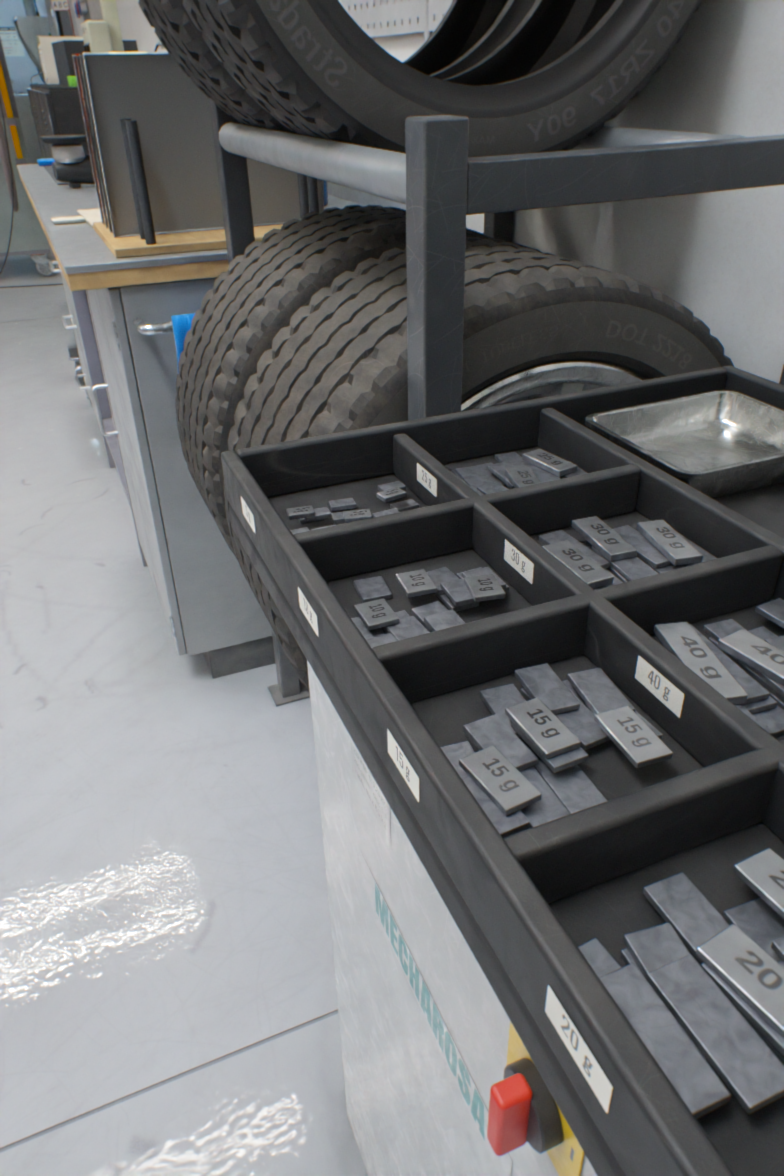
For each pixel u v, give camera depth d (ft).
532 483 2.044
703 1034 0.896
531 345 2.826
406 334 2.777
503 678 1.484
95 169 5.129
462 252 2.374
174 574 5.709
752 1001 0.914
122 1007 4.079
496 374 2.834
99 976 4.222
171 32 3.431
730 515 1.748
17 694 6.164
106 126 4.676
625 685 1.427
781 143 2.612
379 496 2.022
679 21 3.066
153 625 6.898
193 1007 4.069
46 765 5.520
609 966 0.993
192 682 6.236
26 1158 3.534
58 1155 3.539
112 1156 3.529
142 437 5.186
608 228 4.212
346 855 2.369
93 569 7.708
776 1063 0.870
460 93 2.940
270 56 2.672
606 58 3.039
